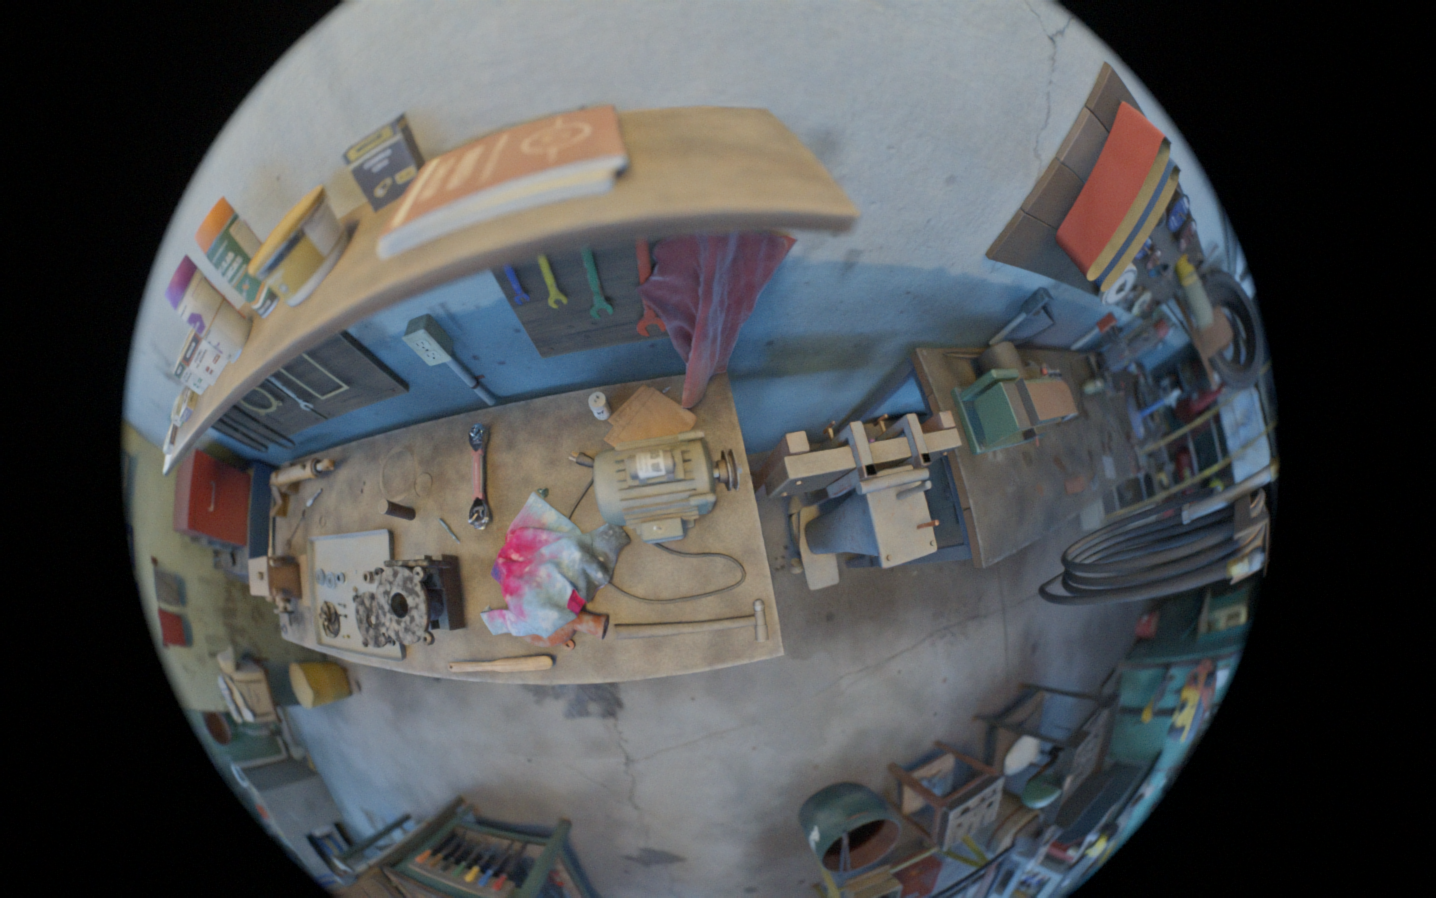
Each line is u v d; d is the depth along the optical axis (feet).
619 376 2.825
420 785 3.236
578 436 2.595
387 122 0.490
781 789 3.872
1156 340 1.885
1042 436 2.553
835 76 0.782
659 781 3.901
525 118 0.825
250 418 1.363
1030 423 1.949
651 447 2.045
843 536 2.732
